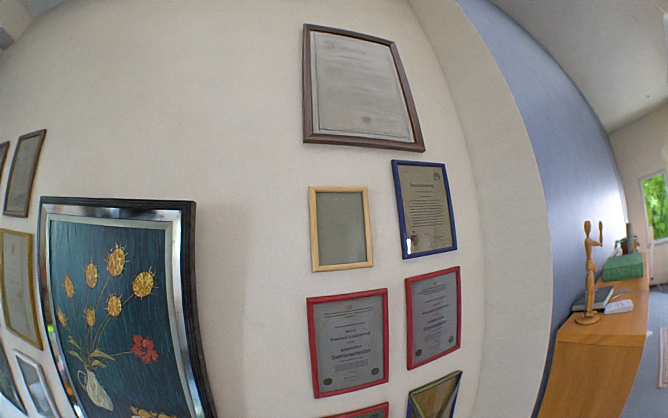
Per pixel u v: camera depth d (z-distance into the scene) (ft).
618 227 3.674
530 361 1.432
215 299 1.663
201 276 1.679
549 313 1.412
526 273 1.816
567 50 4.082
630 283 1.084
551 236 1.586
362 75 2.589
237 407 1.418
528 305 1.700
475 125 2.636
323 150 2.233
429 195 2.390
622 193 6.229
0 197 0.870
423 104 2.791
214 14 2.367
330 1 2.992
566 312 1.488
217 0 2.457
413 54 3.078
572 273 1.649
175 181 1.798
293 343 1.728
